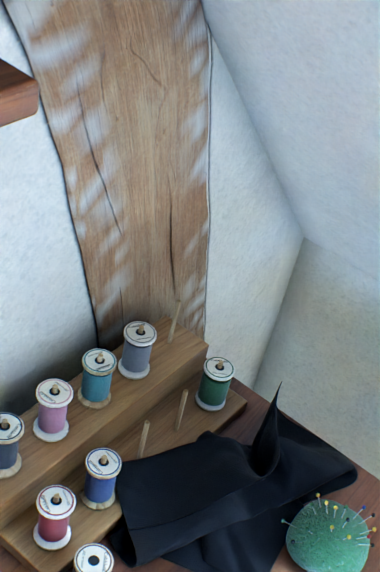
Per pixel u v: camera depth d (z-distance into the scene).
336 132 0.741
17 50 0.543
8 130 0.578
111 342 0.875
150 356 0.812
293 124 0.795
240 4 0.627
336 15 0.546
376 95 0.618
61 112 0.602
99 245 0.746
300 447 0.782
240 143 0.879
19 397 0.790
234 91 0.808
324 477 0.775
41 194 0.647
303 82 0.685
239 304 1.142
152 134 0.718
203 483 0.734
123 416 0.759
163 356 0.815
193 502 0.723
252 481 0.718
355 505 0.786
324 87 0.667
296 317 1.287
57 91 0.585
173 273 0.905
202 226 0.899
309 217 1.085
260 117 0.841
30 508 0.700
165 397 0.820
